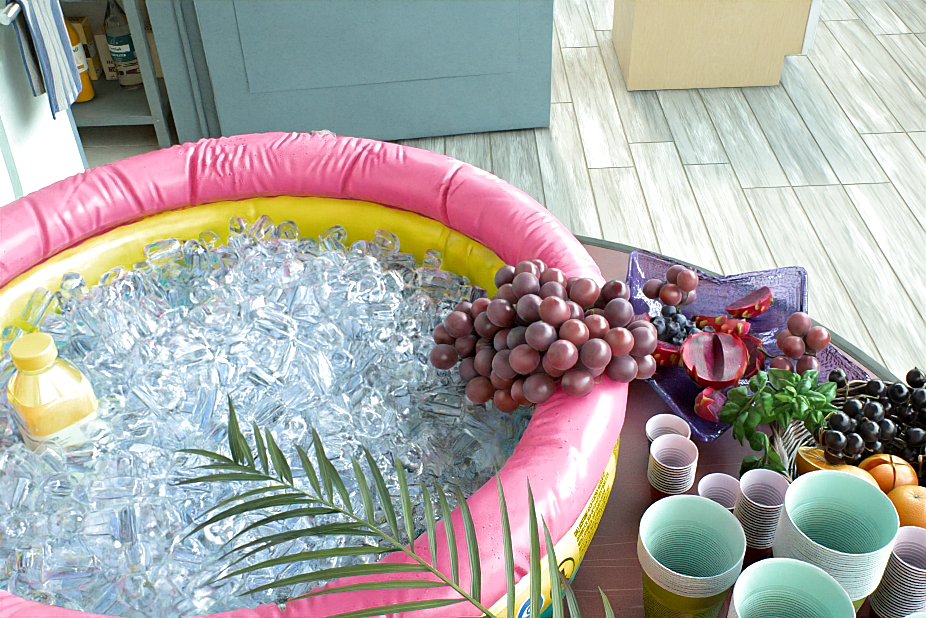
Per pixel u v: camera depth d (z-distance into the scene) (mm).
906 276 2663
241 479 899
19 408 1027
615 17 3783
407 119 3260
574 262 1130
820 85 3534
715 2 3348
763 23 3396
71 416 1044
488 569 818
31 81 1704
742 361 1257
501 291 1083
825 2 4103
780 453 1154
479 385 1046
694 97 3495
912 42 3780
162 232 1362
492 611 868
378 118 3244
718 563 975
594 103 3484
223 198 1369
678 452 1108
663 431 1186
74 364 1070
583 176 3109
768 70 3504
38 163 1829
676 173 3106
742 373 1241
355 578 810
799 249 2773
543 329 946
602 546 1097
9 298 1246
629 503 1143
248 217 1390
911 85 3511
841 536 960
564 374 946
